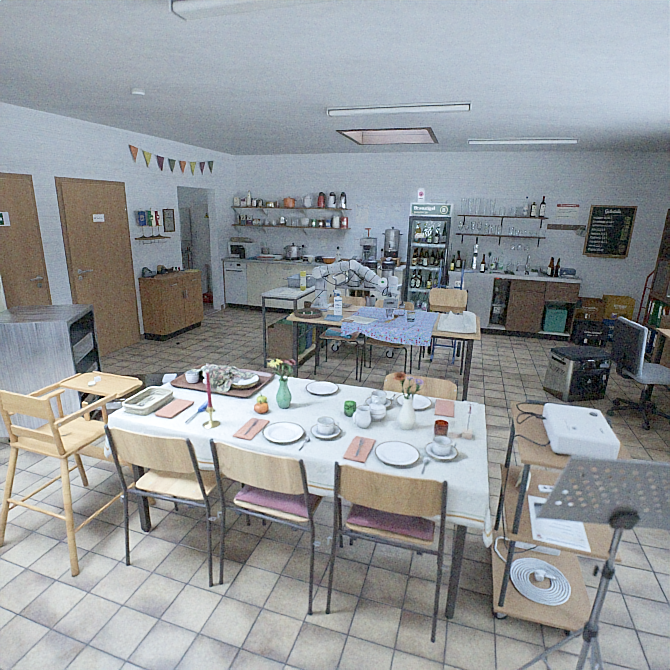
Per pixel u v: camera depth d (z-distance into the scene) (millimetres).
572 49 2304
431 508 1624
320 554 2248
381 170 6822
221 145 6306
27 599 1922
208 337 5982
